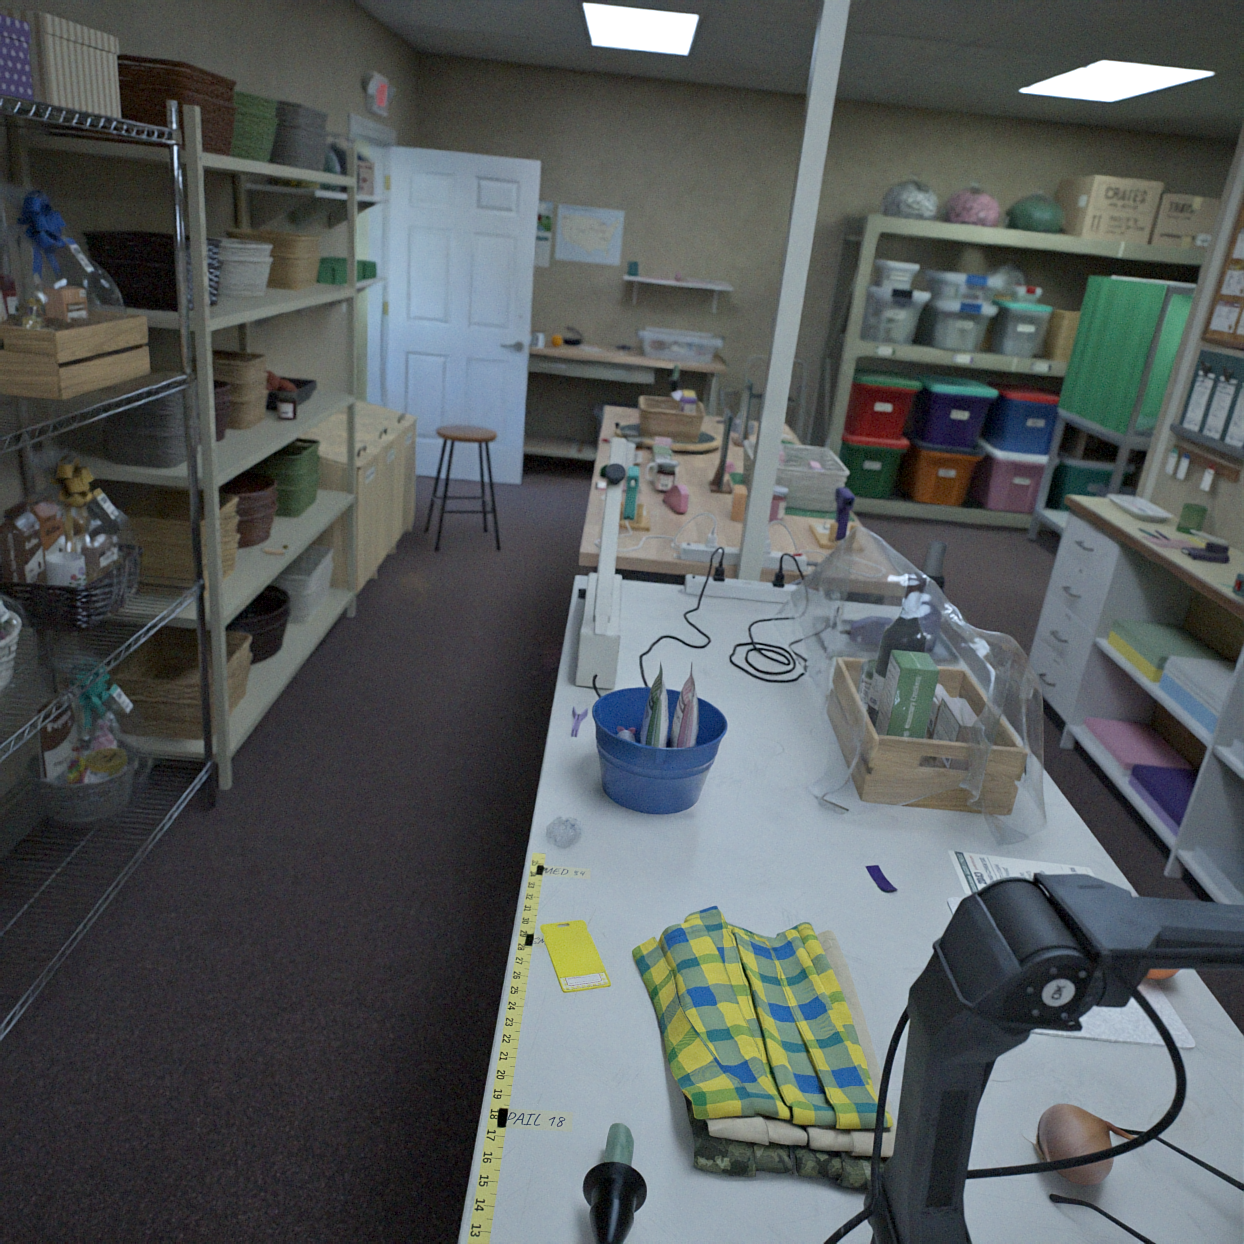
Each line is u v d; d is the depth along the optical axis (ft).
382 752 11.326
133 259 8.798
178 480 9.165
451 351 21.811
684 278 23.880
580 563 9.153
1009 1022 2.125
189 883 8.896
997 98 20.240
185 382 8.468
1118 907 2.205
